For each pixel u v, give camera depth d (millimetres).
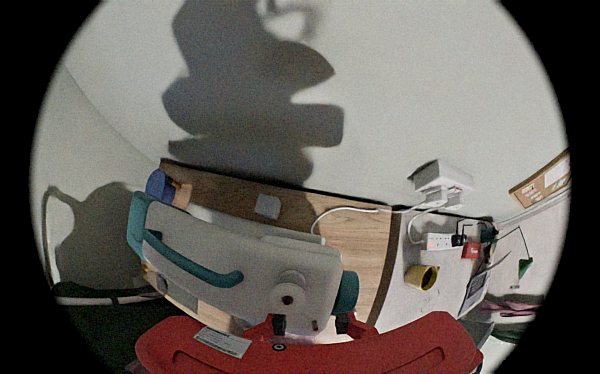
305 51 113
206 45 100
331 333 322
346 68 123
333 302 139
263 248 159
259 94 179
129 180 443
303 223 442
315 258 156
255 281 143
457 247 352
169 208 179
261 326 83
